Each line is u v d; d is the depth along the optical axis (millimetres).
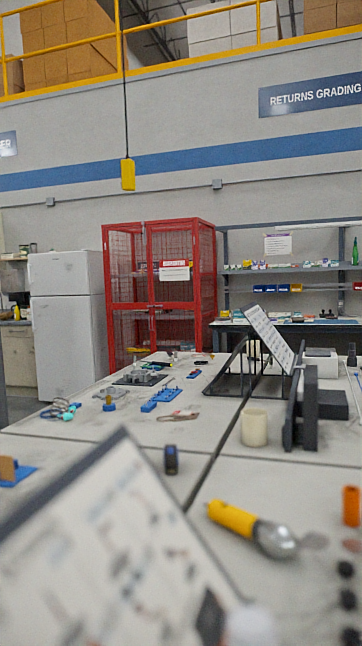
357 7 4311
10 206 5343
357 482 995
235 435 1317
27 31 5485
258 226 4053
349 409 1520
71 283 4360
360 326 3546
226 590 604
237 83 4345
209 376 2095
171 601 506
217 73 4393
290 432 1164
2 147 5303
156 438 1316
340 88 4055
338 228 4222
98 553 463
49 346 4540
